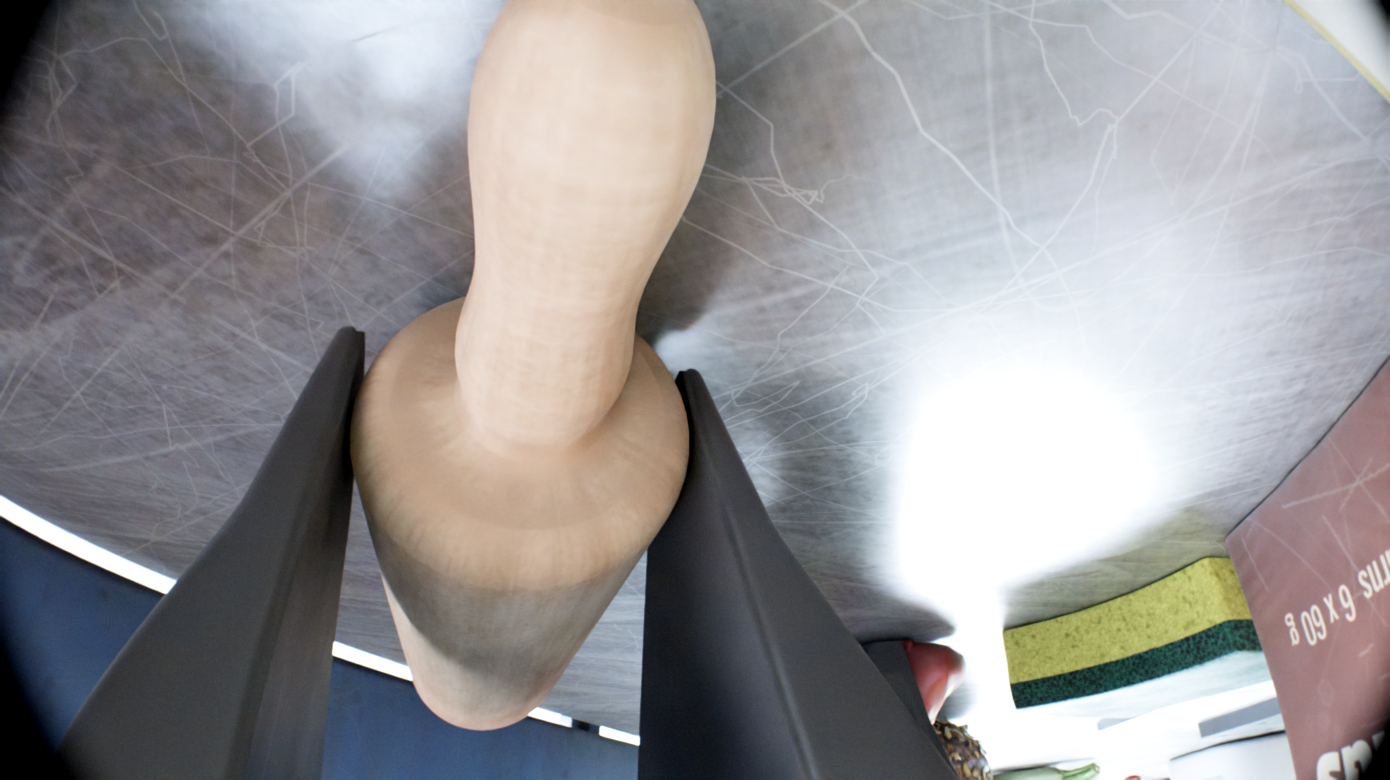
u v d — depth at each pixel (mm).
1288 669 132
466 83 68
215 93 68
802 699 65
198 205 81
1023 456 128
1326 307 91
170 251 88
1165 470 132
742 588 73
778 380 110
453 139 74
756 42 64
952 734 343
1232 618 160
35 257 88
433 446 71
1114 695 194
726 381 110
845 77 67
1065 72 65
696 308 96
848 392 112
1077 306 93
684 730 85
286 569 57
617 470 77
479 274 56
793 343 102
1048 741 494
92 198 80
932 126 71
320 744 80
